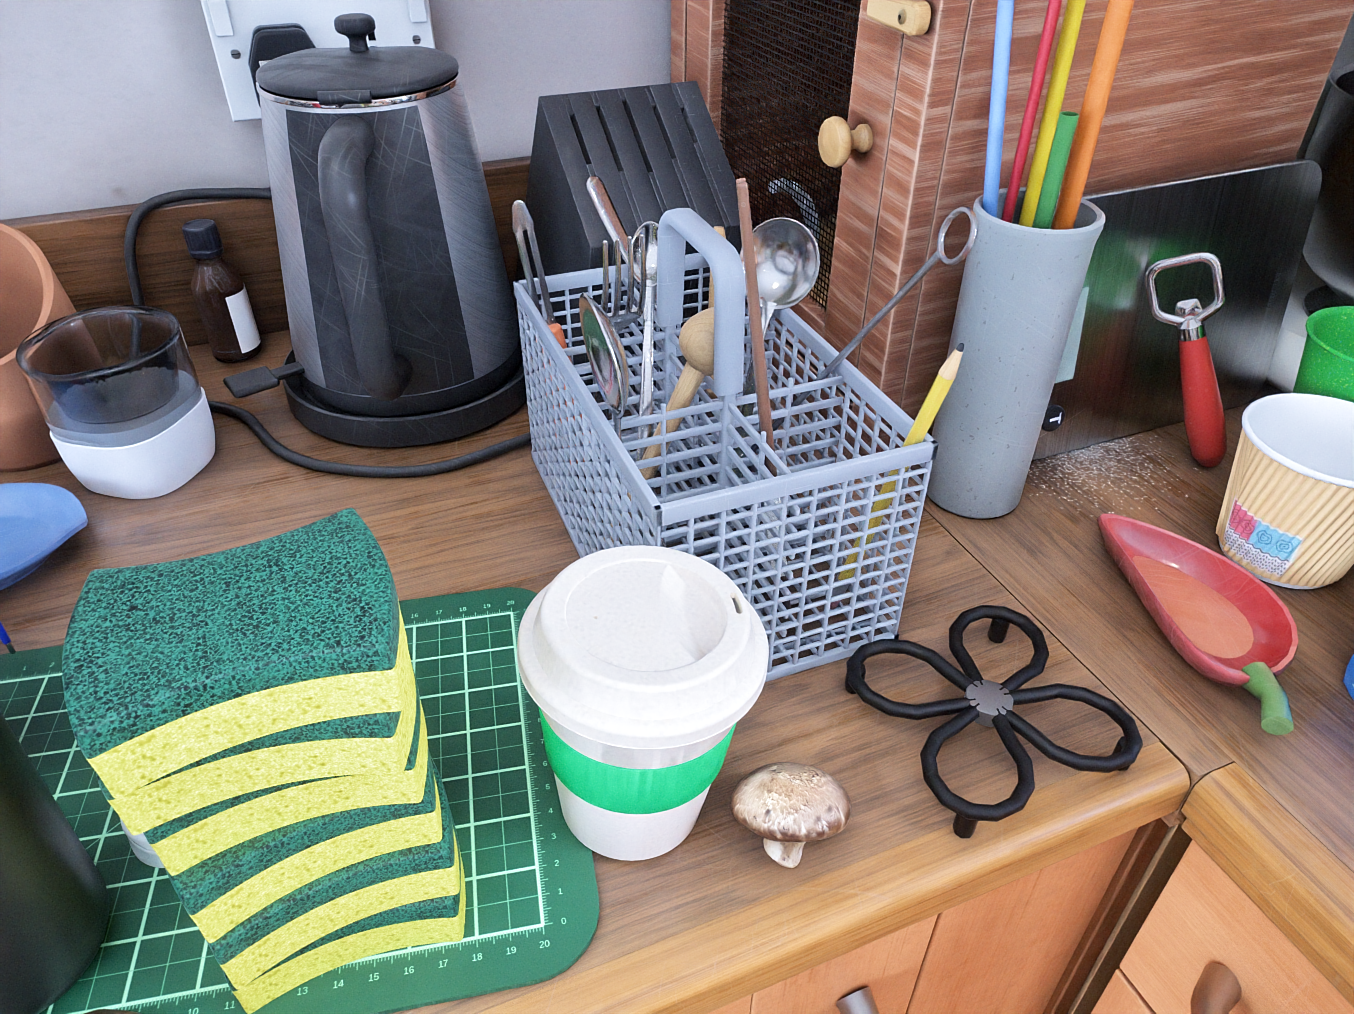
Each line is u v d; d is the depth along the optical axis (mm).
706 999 364
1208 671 463
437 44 712
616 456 418
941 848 401
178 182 697
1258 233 611
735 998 373
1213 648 486
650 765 340
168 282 716
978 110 501
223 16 618
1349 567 521
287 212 575
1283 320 706
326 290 587
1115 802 421
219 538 561
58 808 337
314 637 266
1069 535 567
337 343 604
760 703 463
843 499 419
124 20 631
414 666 477
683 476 478
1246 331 649
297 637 266
